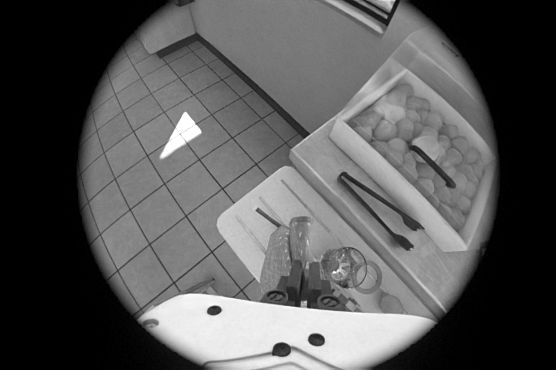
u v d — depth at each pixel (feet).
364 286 1.374
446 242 1.233
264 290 0.858
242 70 5.352
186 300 0.188
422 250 1.317
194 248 3.799
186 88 5.383
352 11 2.135
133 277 3.413
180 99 5.208
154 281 3.453
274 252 0.761
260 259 1.387
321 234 1.499
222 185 4.375
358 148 1.402
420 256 1.299
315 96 3.724
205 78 5.596
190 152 4.611
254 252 1.401
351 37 2.358
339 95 3.230
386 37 2.017
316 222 1.531
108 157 4.333
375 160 1.340
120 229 3.740
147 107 5.012
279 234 0.679
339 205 1.476
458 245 1.147
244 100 5.382
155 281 3.456
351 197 1.426
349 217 1.472
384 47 2.121
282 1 2.732
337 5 2.160
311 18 2.597
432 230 1.288
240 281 3.656
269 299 0.275
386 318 0.168
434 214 1.187
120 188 4.082
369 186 1.475
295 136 5.077
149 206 4.014
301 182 1.651
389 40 2.016
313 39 2.845
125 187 4.106
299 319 0.170
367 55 2.366
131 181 4.177
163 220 3.938
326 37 2.646
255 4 3.193
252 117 5.180
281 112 5.164
